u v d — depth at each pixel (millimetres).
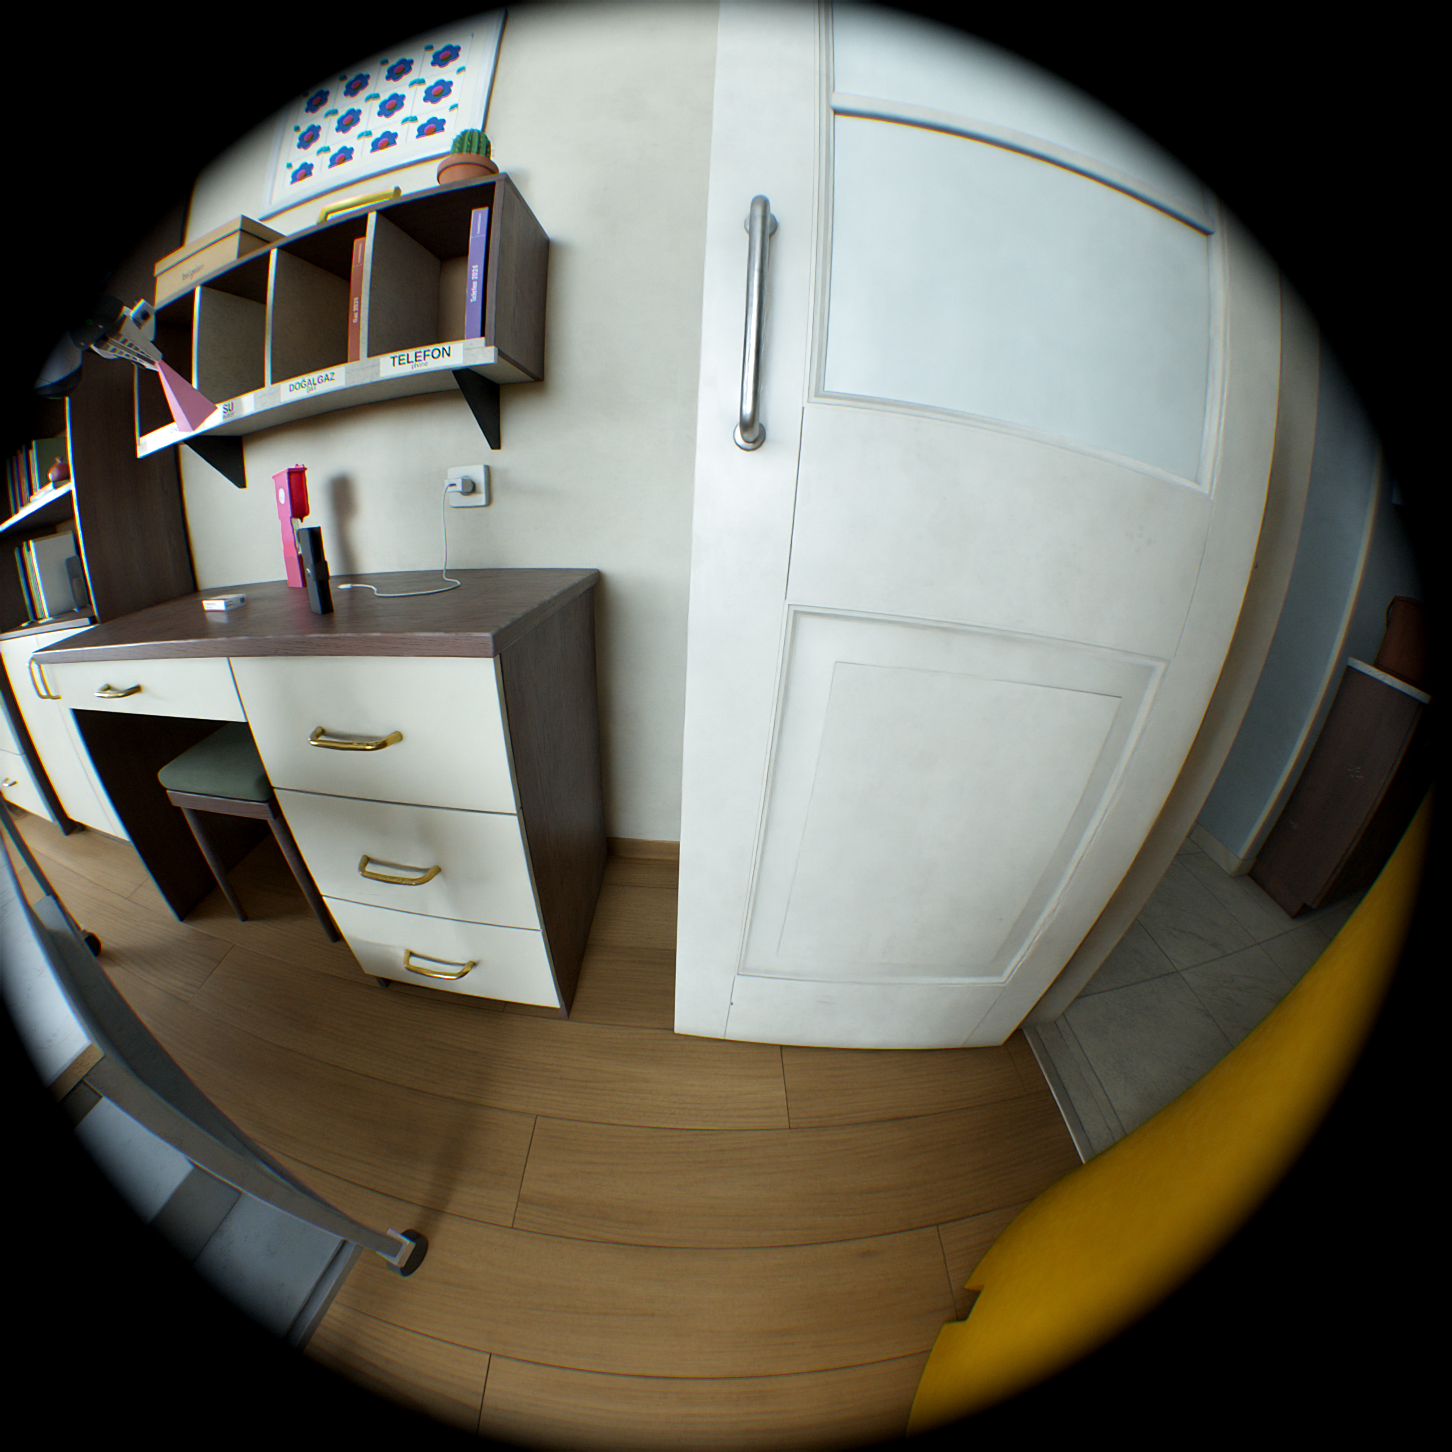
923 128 229
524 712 581
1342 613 694
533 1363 293
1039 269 279
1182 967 829
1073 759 476
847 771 520
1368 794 643
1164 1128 292
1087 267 264
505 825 580
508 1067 711
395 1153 530
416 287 600
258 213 497
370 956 736
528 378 740
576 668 829
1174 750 447
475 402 692
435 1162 534
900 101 217
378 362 550
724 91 227
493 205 449
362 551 906
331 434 787
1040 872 552
